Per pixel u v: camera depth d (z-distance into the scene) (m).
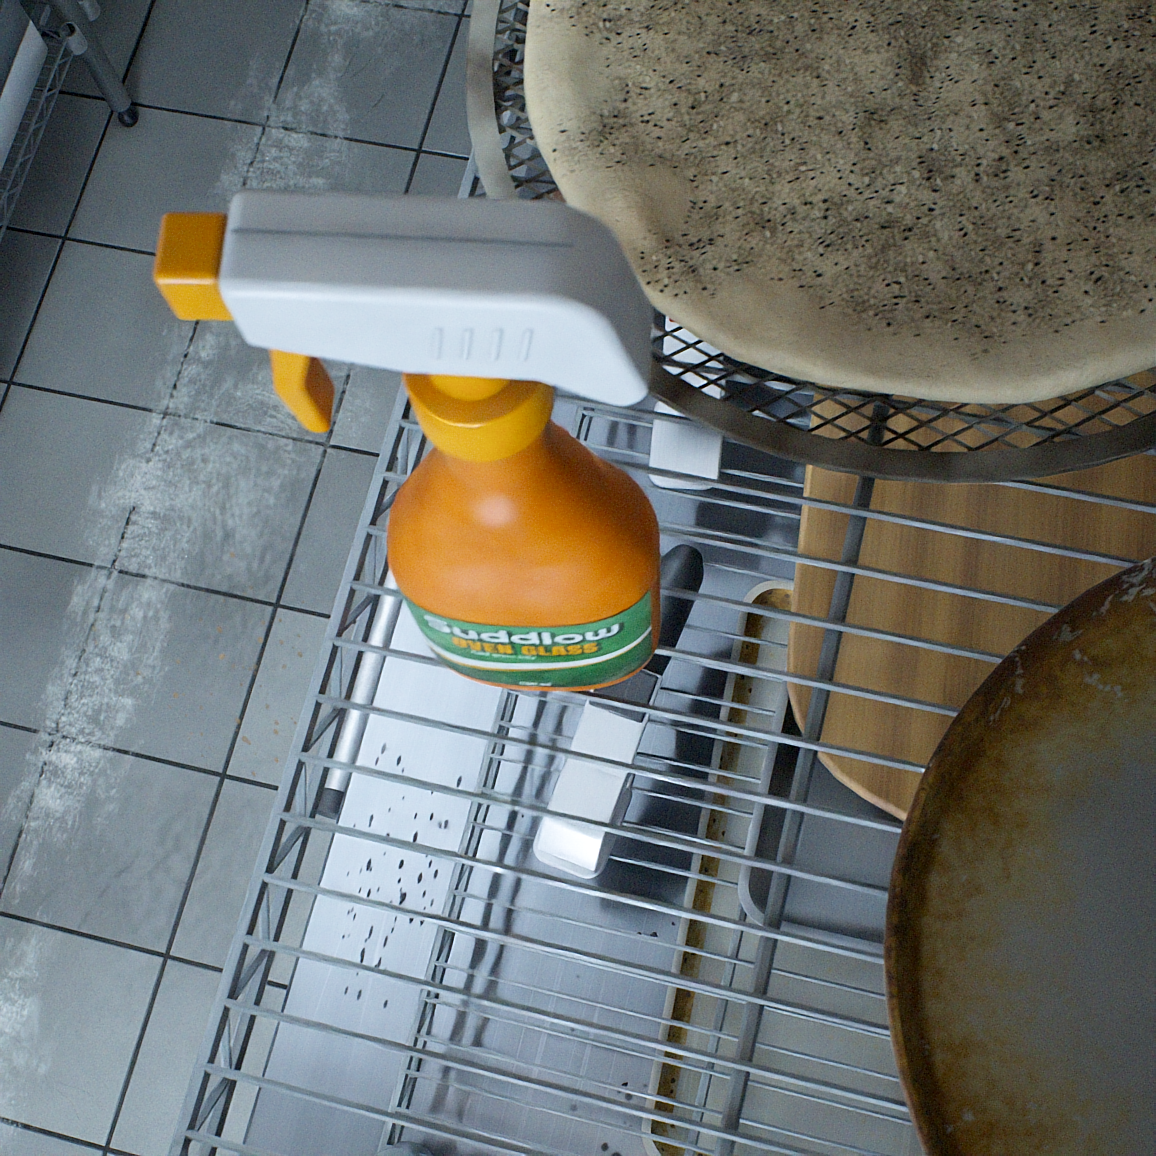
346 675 0.505
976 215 0.480
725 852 0.446
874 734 0.774
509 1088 0.841
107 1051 2.057
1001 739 0.444
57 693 2.212
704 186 0.490
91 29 2.273
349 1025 0.859
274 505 2.265
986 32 0.496
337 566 2.227
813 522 0.809
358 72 2.470
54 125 2.497
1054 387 0.459
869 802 0.798
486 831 0.883
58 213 2.447
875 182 0.485
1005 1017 0.422
